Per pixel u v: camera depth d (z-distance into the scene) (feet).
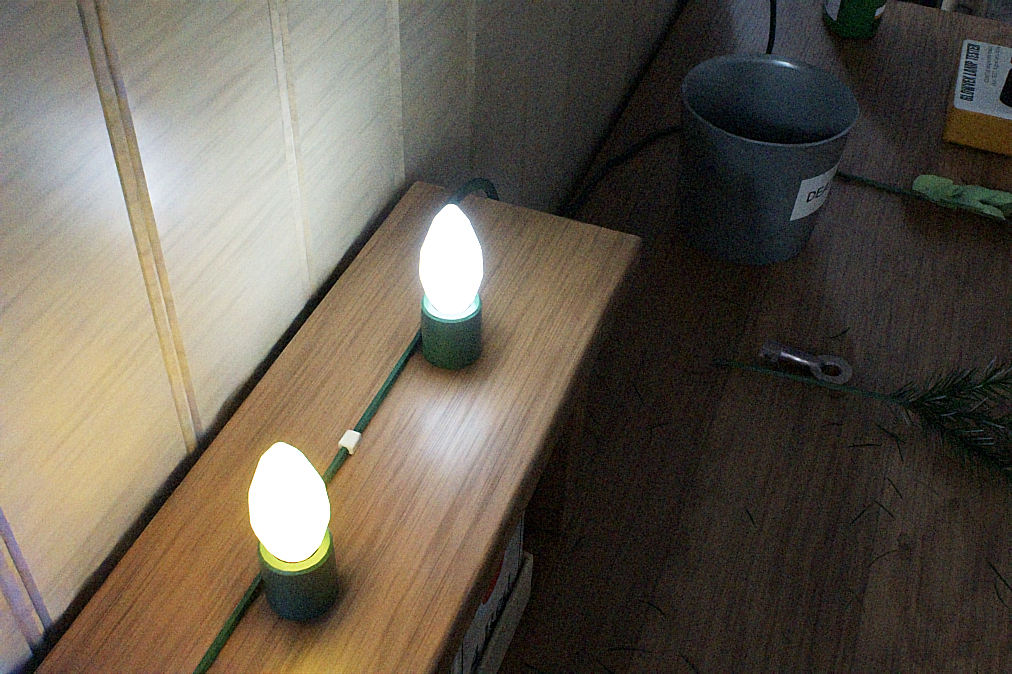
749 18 3.460
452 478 1.270
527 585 1.826
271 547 1.053
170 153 1.119
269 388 1.365
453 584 1.165
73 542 1.140
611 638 1.833
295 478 1.007
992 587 1.928
